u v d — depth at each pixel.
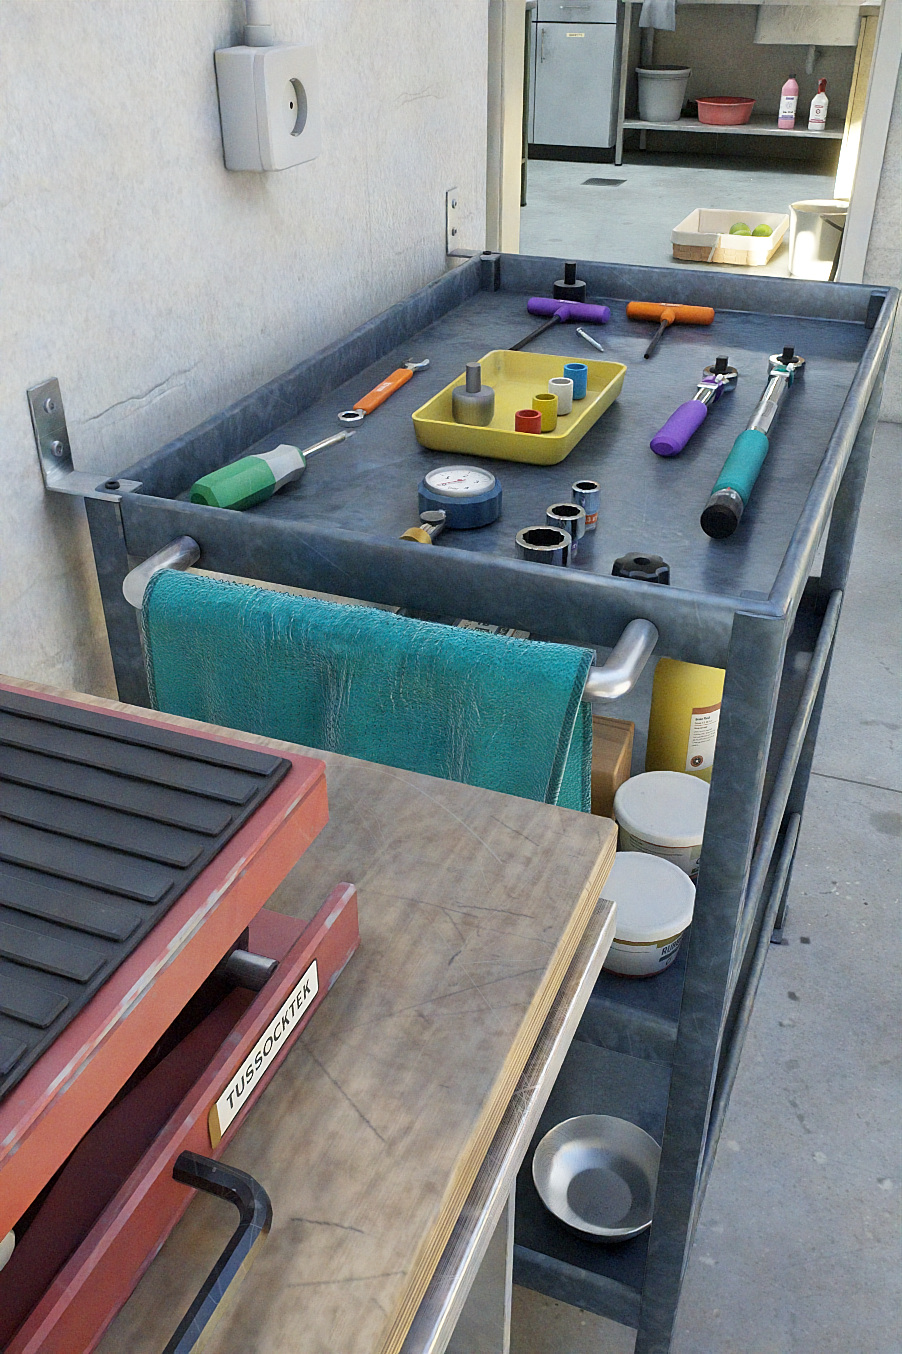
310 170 1.090
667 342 1.244
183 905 0.347
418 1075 0.408
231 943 0.367
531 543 0.791
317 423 1.050
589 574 0.721
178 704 0.777
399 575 0.766
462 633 0.687
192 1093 0.365
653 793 1.071
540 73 6.885
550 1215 1.131
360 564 0.774
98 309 0.856
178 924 0.340
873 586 2.601
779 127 6.619
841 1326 1.239
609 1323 1.242
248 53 0.912
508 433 0.953
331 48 1.083
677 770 1.149
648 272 1.353
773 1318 1.246
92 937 0.331
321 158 1.104
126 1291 0.341
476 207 1.472
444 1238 0.377
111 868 0.351
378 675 0.705
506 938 0.462
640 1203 1.158
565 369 1.076
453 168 1.385
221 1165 0.352
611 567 0.815
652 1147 1.178
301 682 0.736
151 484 0.880
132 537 0.835
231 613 0.727
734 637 0.698
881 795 1.983
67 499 0.865
